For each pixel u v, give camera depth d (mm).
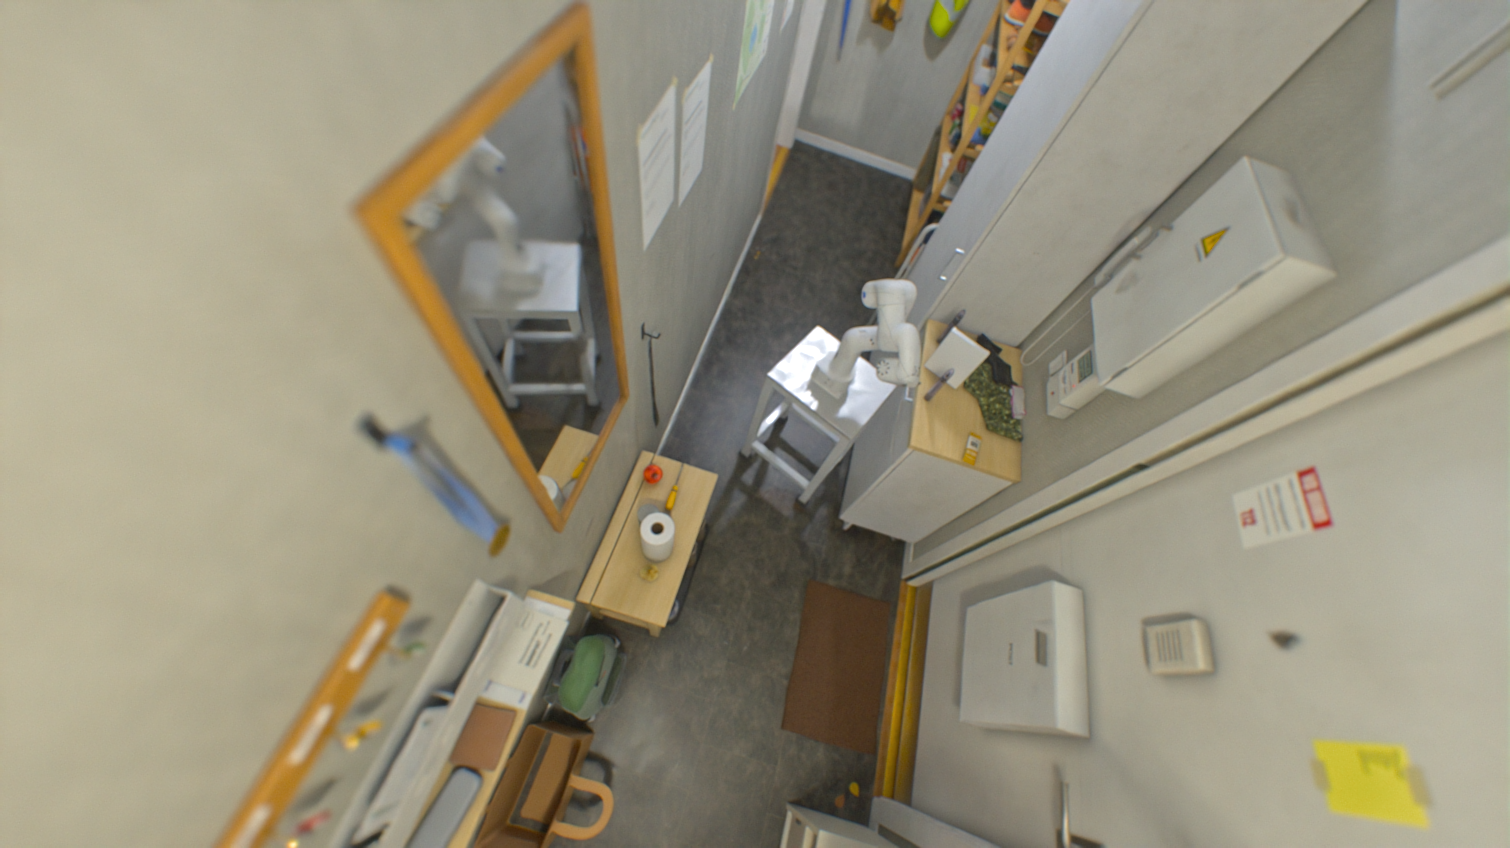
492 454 814
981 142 2669
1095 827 1095
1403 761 685
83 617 336
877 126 3628
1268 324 1004
